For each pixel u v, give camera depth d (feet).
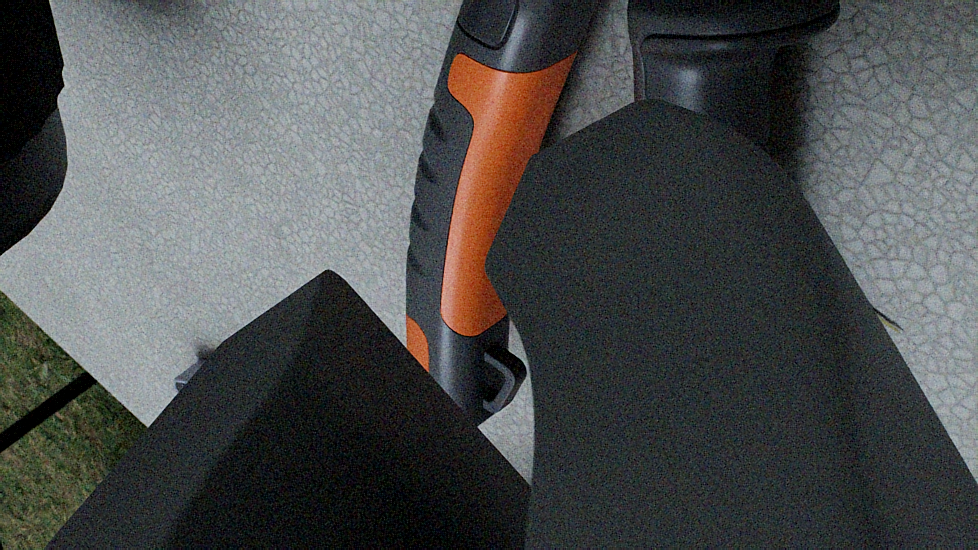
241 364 0.383
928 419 0.265
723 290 0.233
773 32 0.538
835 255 0.254
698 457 0.200
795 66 0.622
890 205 0.630
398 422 0.396
